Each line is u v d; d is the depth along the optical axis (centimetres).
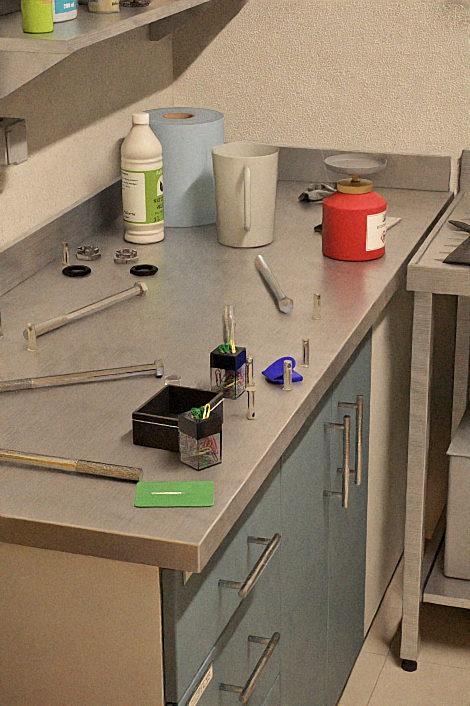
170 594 174.1
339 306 249.9
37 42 224.5
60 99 279.2
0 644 184.8
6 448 195.4
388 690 296.7
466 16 311.3
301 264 273.0
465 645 312.4
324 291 257.7
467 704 291.9
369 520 288.1
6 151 248.7
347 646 278.9
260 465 191.6
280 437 200.1
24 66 236.3
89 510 177.9
